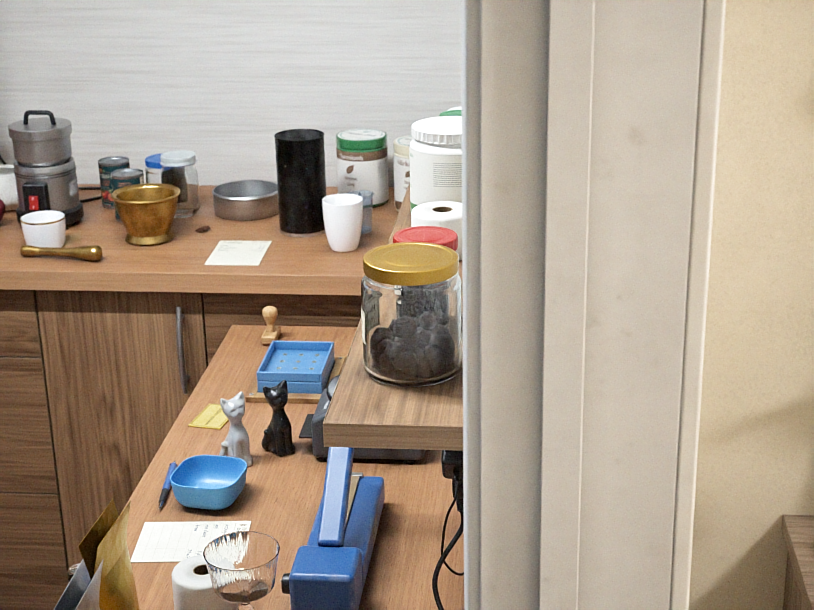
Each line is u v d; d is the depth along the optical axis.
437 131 1.813
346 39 3.046
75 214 2.890
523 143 0.915
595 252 0.937
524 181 0.924
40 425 2.793
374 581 1.778
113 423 2.774
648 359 0.961
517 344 0.966
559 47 0.879
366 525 1.821
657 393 0.969
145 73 3.119
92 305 2.687
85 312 2.693
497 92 0.905
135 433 2.777
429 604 1.726
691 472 0.988
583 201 0.913
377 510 1.873
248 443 2.075
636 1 0.876
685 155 0.907
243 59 3.085
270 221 2.909
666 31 0.880
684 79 0.890
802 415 1.963
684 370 0.961
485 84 0.904
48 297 2.690
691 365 0.959
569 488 0.989
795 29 1.776
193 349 2.699
